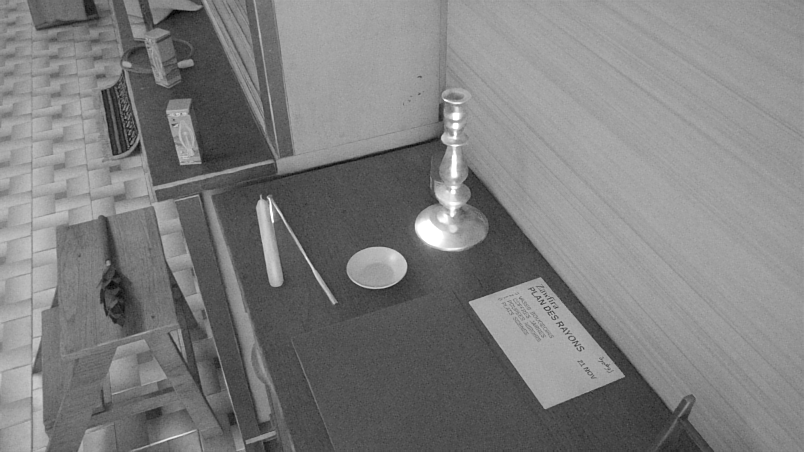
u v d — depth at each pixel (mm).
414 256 1094
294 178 1256
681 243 774
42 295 2209
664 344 852
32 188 2642
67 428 1596
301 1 1091
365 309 1011
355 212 1179
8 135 2923
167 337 1543
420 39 1209
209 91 1439
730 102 655
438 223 1118
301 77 1169
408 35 1196
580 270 997
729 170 678
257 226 1157
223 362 1508
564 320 985
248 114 1368
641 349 902
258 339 974
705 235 734
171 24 1690
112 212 2518
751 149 646
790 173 612
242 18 1627
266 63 1130
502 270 1066
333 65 1178
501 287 1039
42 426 1843
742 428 757
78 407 1570
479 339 958
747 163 655
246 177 1249
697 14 666
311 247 1115
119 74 3306
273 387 912
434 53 1236
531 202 1085
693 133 712
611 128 841
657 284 834
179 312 1935
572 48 874
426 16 1187
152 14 1698
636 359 919
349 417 868
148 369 1978
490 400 882
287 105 1191
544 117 982
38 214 2519
